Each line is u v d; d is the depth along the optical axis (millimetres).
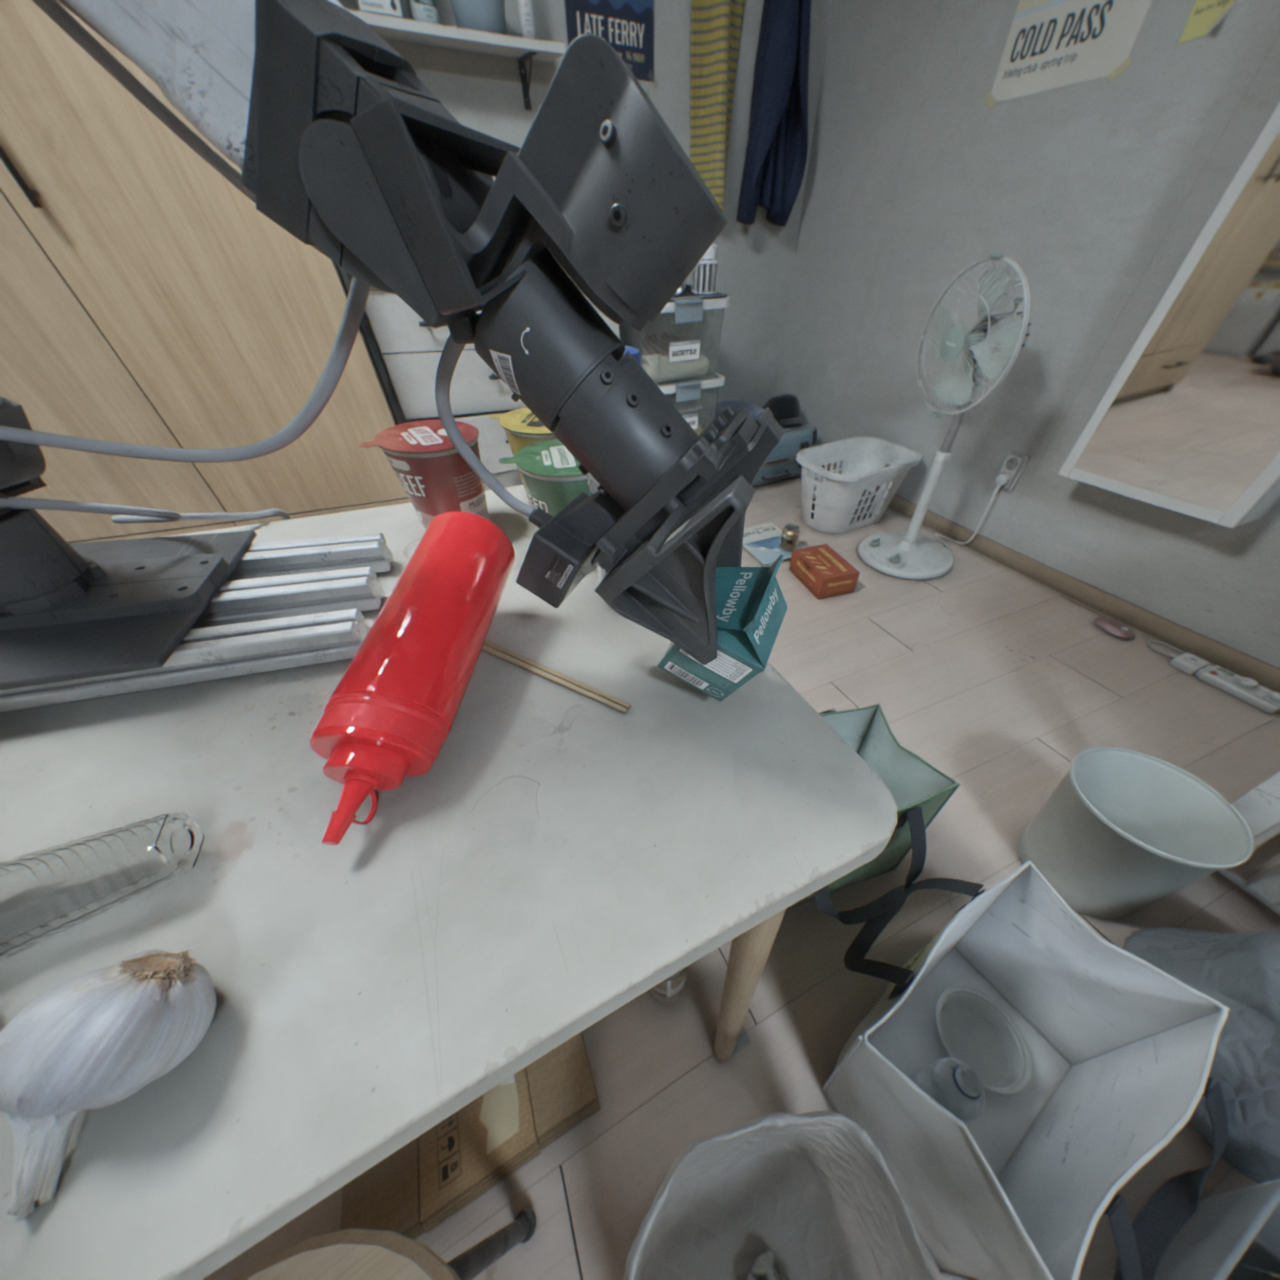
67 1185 208
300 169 195
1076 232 1492
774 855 294
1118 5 1341
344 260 216
